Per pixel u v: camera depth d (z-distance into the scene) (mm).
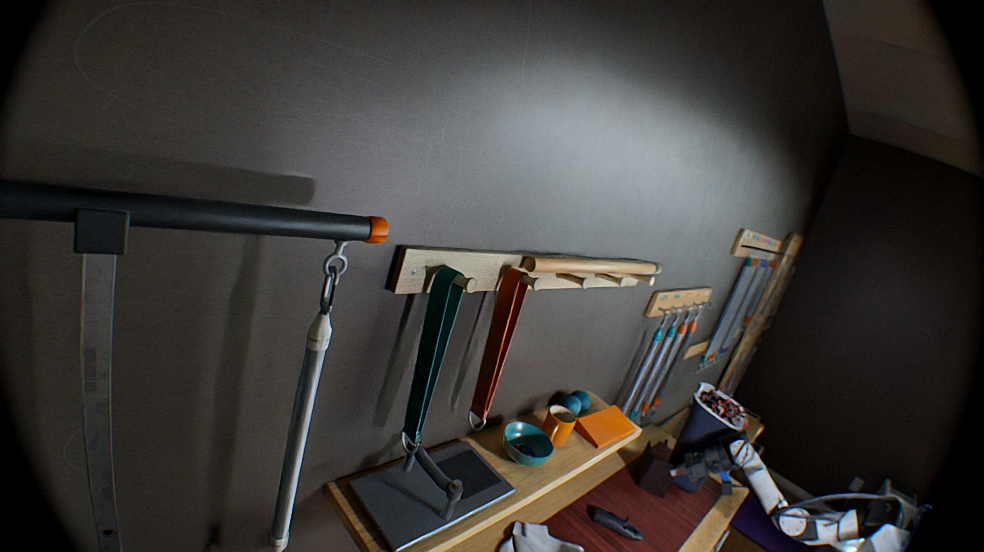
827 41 1879
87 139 367
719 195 1548
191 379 525
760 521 2918
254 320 556
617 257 1180
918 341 2872
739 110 1388
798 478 3384
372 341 707
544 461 954
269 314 567
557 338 1128
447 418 934
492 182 751
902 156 2989
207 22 399
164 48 383
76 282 401
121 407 474
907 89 2028
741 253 1993
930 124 2288
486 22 618
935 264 2816
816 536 1148
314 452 713
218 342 533
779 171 2031
